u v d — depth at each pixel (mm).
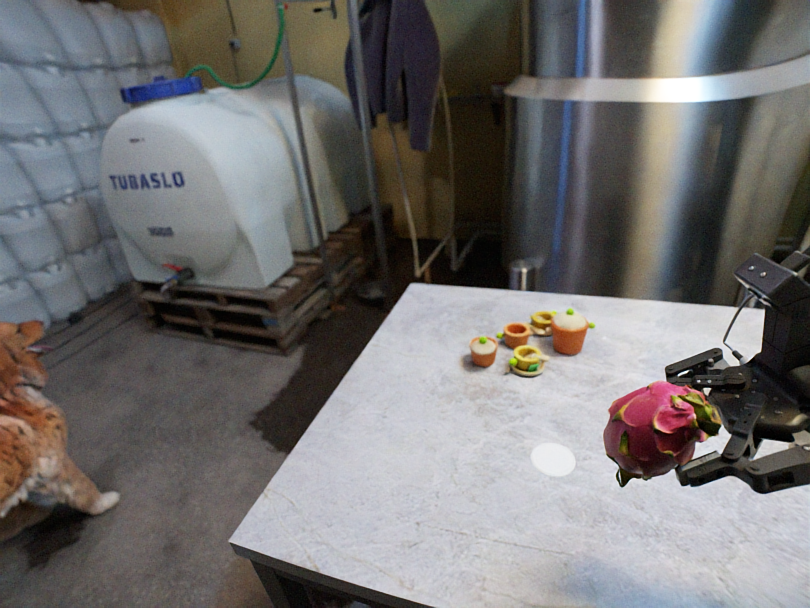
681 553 556
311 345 2474
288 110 2610
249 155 2166
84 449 1894
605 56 1345
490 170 3302
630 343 962
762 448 685
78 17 2918
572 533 600
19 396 1359
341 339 2500
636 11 1246
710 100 1239
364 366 975
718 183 1350
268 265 2313
